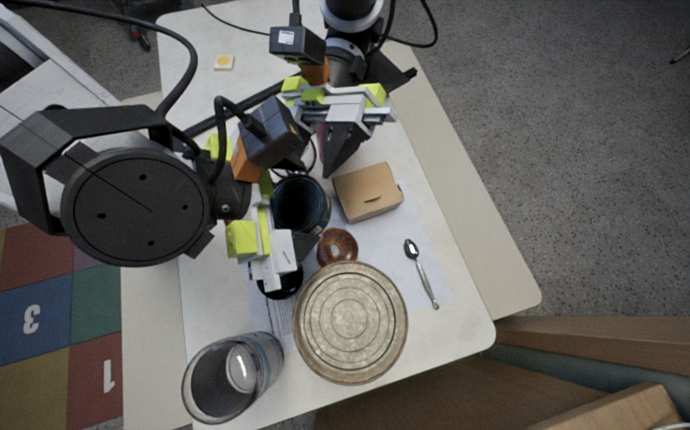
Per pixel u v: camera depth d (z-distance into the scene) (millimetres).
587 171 1430
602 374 563
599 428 430
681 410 440
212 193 230
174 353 781
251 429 495
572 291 1218
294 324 352
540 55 1718
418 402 745
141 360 775
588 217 1341
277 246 262
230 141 294
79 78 142
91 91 146
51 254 1267
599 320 636
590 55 1718
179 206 147
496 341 919
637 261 1265
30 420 1043
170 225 147
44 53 134
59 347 1131
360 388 518
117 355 1121
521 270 863
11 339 1142
